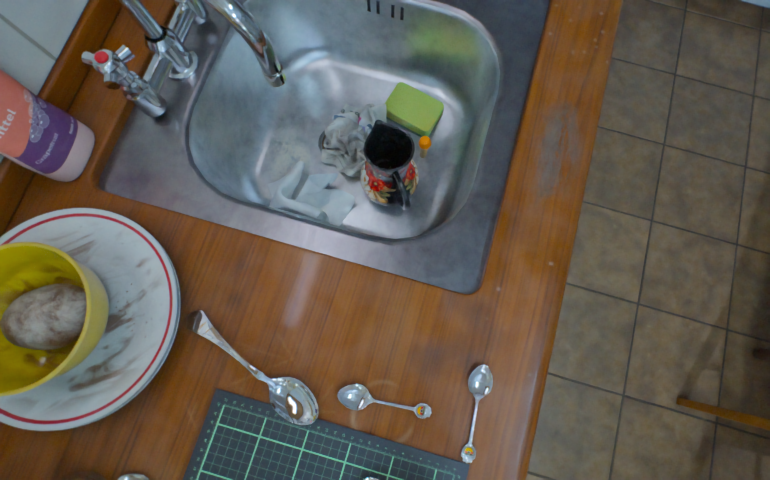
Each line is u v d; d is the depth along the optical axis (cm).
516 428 44.3
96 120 50.7
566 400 133.0
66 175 47.5
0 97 38.1
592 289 140.8
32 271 42.8
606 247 143.8
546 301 47.2
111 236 45.4
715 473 129.4
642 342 137.3
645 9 164.8
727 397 134.2
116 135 51.5
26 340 40.0
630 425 131.8
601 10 55.6
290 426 43.6
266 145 69.2
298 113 70.6
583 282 141.1
